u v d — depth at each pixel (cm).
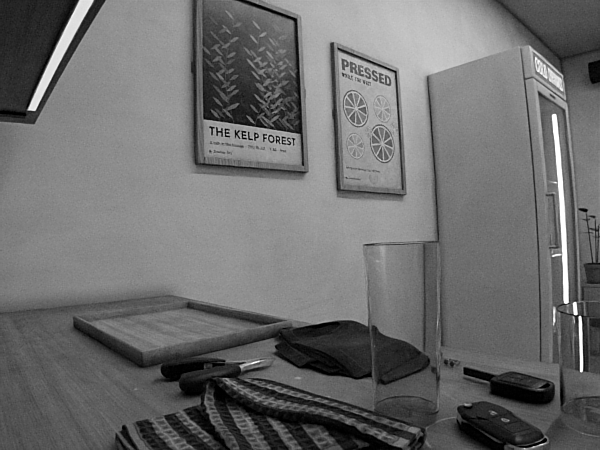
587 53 395.0
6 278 94.0
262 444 27.8
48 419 34.6
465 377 43.0
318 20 170.6
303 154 158.0
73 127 106.5
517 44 328.2
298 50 159.4
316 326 59.9
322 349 50.8
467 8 268.2
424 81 222.4
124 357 55.8
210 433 30.6
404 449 26.4
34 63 60.8
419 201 211.3
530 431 26.6
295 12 162.1
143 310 86.8
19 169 97.2
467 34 264.0
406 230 202.4
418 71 219.1
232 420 31.8
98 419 35.2
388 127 195.9
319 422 29.7
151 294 118.7
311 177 162.8
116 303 107.2
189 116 129.7
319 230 164.0
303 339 56.7
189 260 127.3
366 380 44.3
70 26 49.6
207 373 42.6
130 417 35.8
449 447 28.6
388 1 205.6
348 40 182.4
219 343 58.9
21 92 72.1
